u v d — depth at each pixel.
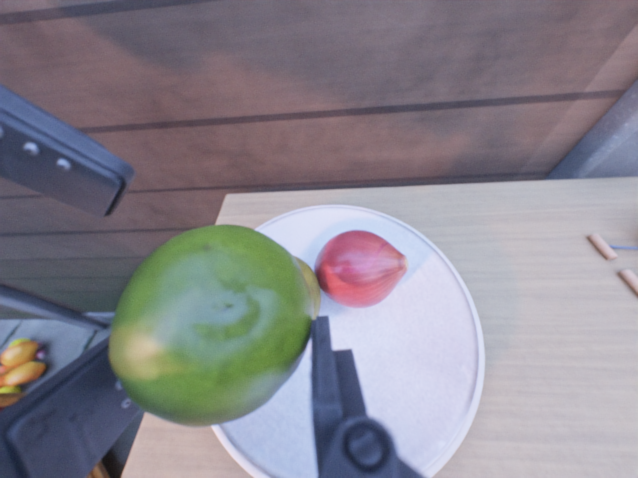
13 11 0.213
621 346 0.191
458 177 0.354
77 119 0.295
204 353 0.058
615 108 0.264
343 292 0.176
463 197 0.307
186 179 0.371
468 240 0.266
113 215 0.449
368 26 0.215
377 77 0.248
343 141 0.310
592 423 0.165
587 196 0.291
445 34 0.218
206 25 0.217
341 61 0.238
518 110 0.272
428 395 0.157
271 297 0.068
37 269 0.653
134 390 0.059
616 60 0.231
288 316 0.070
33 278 0.704
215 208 0.425
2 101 0.055
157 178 0.371
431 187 0.323
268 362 0.065
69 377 0.066
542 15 0.206
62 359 1.031
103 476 0.689
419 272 0.213
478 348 0.160
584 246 0.249
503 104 0.267
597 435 0.161
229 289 0.062
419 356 0.179
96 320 1.050
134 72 0.250
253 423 0.153
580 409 0.170
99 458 0.071
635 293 0.216
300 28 0.217
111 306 0.904
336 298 0.186
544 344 0.197
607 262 0.236
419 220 0.289
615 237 0.253
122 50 0.235
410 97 0.264
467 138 0.302
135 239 0.516
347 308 0.219
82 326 1.051
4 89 0.061
